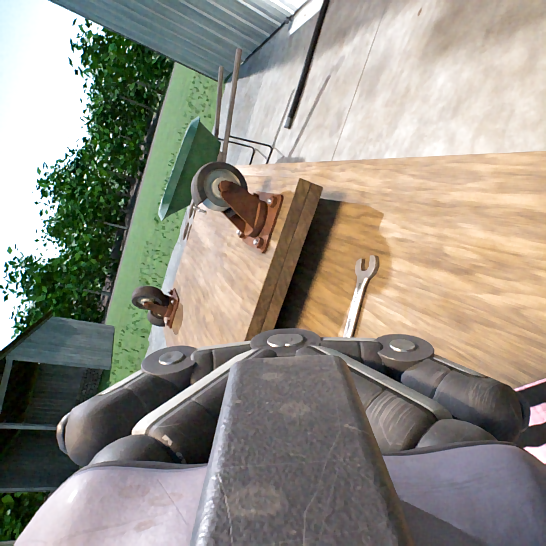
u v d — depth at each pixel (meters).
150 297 0.840
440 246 0.312
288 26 3.329
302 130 2.475
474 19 1.321
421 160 0.357
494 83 1.178
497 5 1.243
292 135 2.614
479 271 0.274
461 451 0.052
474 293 0.274
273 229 0.458
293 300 0.519
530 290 0.239
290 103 2.806
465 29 1.349
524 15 1.139
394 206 0.376
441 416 0.069
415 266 0.332
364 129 1.795
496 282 0.260
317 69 2.495
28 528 0.052
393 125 1.597
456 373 0.083
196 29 4.153
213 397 0.078
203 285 0.698
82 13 4.776
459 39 1.365
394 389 0.076
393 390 0.076
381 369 0.092
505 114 1.116
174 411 0.073
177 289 0.914
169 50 5.086
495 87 1.171
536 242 0.243
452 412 0.079
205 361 0.096
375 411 0.072
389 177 0.394
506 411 0.074
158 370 0.093
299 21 3.083
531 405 0.221
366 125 1.788
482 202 0.286
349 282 0.413
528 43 1.103
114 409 0.080
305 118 2.478
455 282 0.290
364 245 0.405
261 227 0.478
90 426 0.076
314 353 0.093
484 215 0.282
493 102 1.164
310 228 0.525
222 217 0.692
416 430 0.066
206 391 0.079
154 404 0.086
